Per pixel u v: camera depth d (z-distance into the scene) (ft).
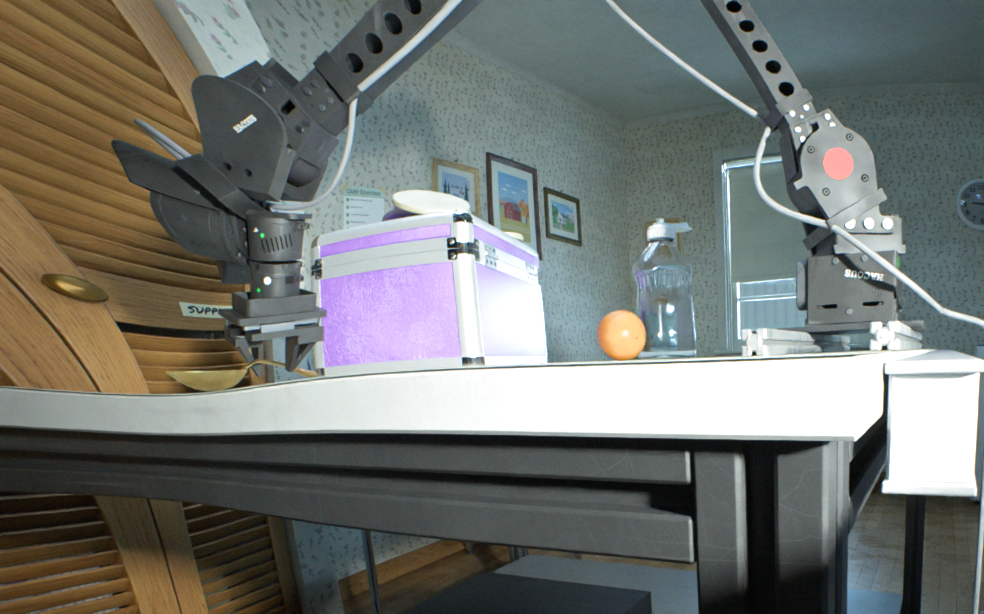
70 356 3.169
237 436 0.907
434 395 0.668
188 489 1.022
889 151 11.068
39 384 3.114
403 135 7.421
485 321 2.380
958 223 10.917
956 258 11.073
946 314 1.968
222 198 1.626
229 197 1.633
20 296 3.112
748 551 0.626
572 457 0.657
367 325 2.276
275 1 5.991
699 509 0.612
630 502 0.678
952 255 11.087
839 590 0.669
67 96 3.337
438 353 2.297
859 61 9.639
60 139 3.288
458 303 2.251
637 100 11.568
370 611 6.859
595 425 0.599
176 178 1.665
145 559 3.371
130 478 1.089
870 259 1.856
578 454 0.653
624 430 0.588
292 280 1.849
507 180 9.579
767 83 1.832
